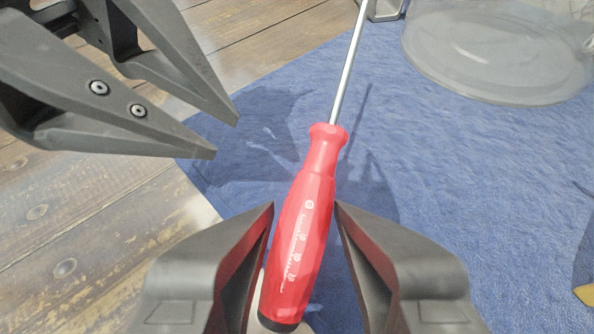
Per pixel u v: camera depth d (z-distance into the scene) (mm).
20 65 72
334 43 383
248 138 274
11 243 213
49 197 238
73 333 176
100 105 84
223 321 75
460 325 60
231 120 132
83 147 102
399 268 68
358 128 282
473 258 201
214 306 68
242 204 229
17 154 267
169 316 64
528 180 242
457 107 301
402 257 71
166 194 239
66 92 78
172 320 63
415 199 231
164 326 62
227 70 351
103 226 221
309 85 326
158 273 68
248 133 278
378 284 102
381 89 321
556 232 213
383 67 347
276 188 238
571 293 186
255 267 109
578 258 201
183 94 131
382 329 92
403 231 90
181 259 71
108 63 362
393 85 325
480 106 302
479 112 296
